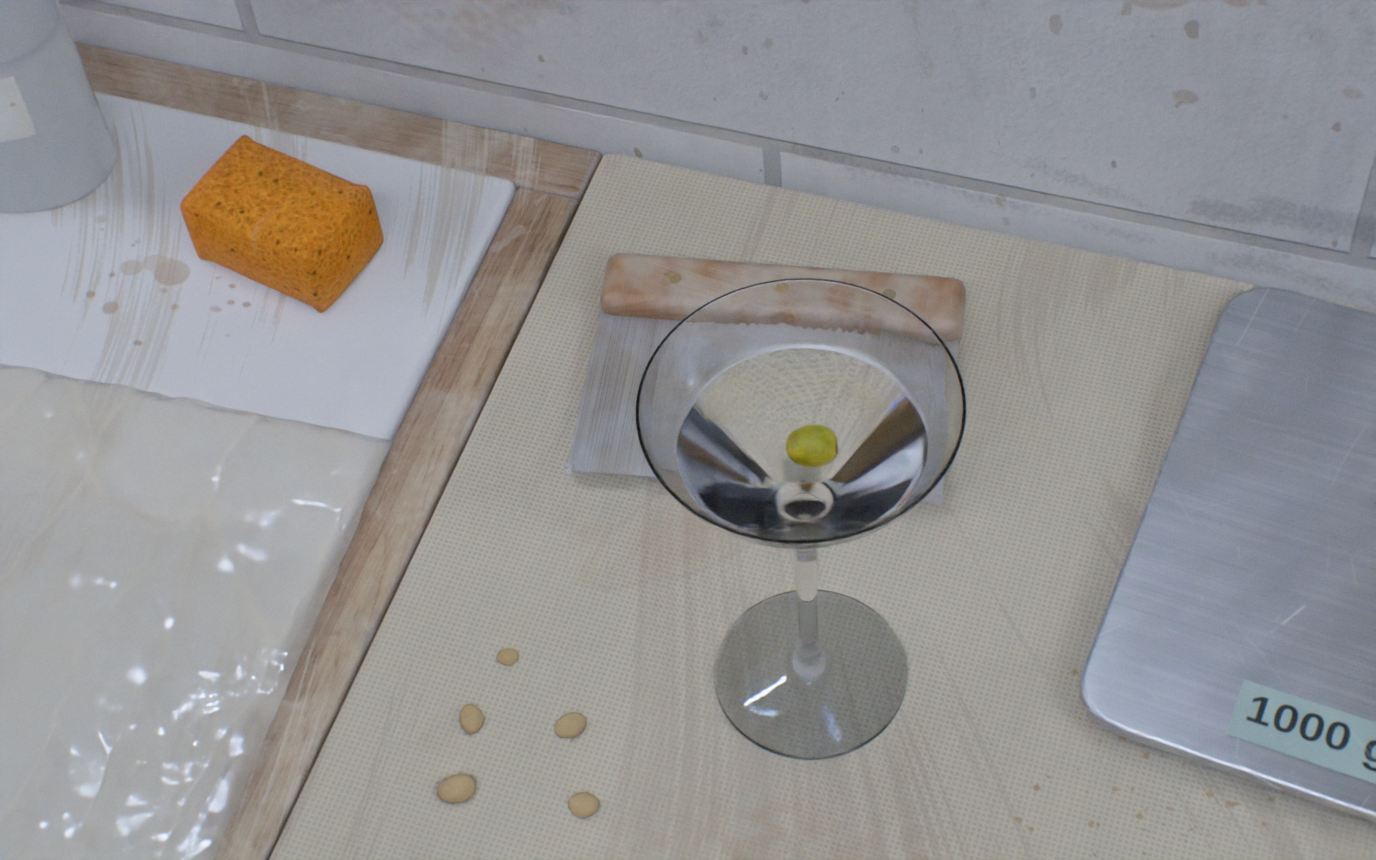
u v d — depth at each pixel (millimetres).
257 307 995
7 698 884
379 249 1009
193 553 920
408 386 965
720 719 862
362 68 1054
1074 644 871
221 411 961
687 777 849
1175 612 856
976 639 875
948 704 860
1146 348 950
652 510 919
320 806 852
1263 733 824
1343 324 928
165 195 1036
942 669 869
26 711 885
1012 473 918
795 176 1015
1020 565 893
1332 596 856
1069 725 852
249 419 959
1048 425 931
